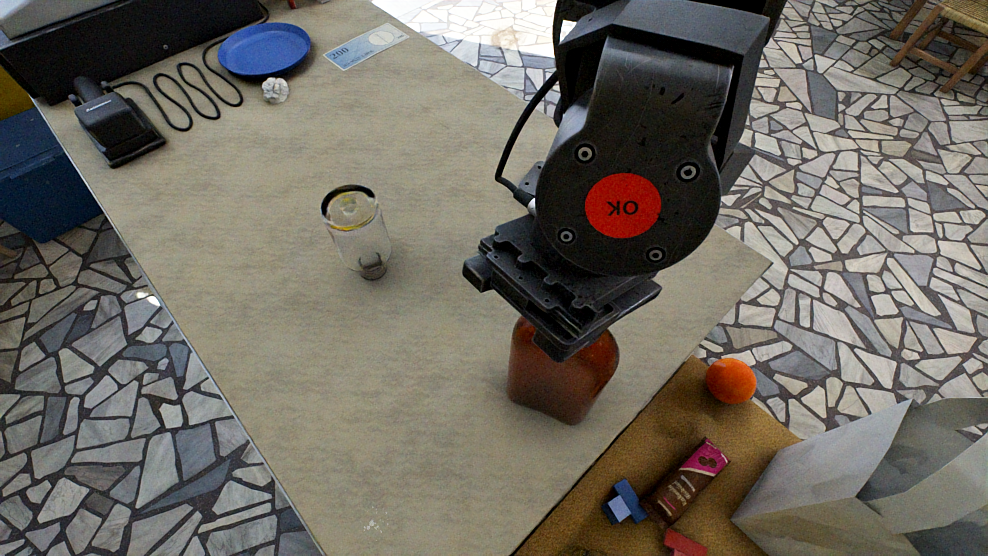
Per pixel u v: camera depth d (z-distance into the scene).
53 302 1.630
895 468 0.592
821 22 2.549
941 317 1.575
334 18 0.943
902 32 2.417
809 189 1.890
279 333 0.564
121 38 0.806
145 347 1.535
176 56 0.876
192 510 1.274
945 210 1.827
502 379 0.531
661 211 0.143
